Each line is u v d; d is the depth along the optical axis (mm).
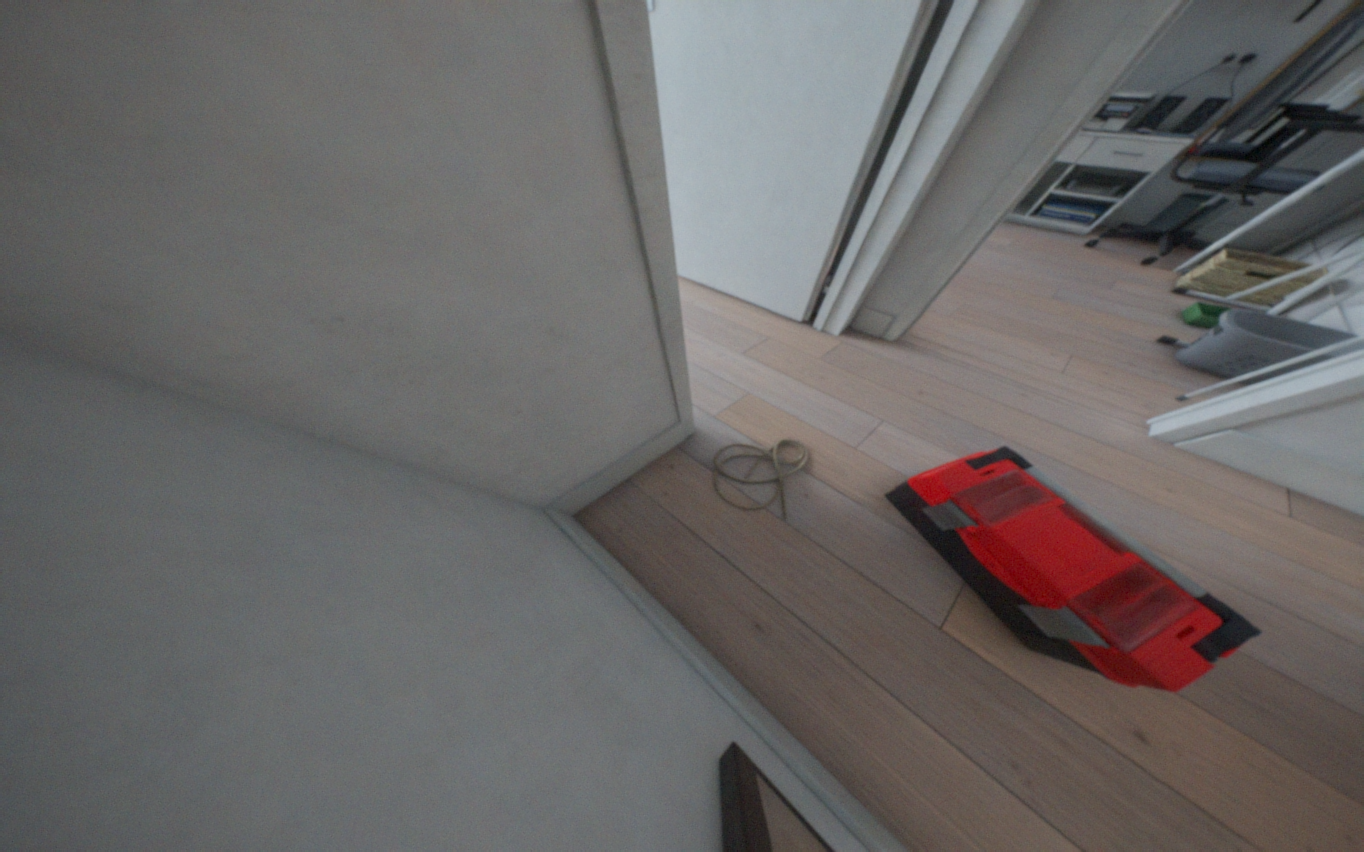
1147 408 1014
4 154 131
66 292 160
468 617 224
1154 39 551
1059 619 487
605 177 290
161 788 84
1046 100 630
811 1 644
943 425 961
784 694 551
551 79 222
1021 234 2037
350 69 169
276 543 167
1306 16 1382
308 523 193
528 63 209
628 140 273
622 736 234
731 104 874
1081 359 1180
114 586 110
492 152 228
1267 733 523
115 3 125
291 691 120
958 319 1358
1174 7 514
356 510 236
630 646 386
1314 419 719
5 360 148
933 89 635
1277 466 808
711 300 1451
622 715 256
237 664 116
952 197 825
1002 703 545
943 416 985
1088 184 2025
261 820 91
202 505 156
